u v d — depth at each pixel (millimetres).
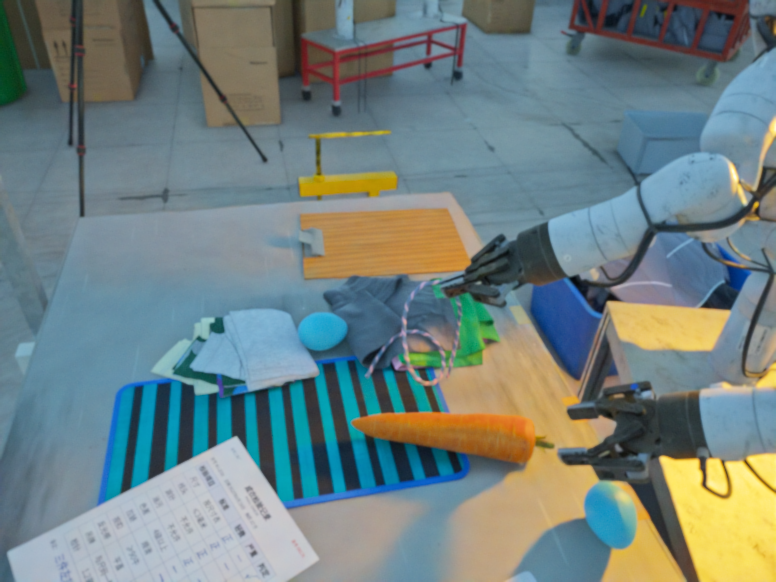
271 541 716
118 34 3409
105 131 3289
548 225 754
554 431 868
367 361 953
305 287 1102
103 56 3463
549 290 2048
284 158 3131
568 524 754
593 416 775
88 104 3564
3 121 3331
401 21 3825
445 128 3519
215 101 3312
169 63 4175
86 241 1185
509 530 744
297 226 1260
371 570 698
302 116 3564
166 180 2897
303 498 763
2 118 3361
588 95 4046
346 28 3463
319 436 839
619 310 1307
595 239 716
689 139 3052
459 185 2987
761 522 922
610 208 712
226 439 828
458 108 3767
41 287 1094
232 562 695
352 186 2245
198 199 2773
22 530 717
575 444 851
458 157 3230
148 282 1093
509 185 3009
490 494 783
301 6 3763
